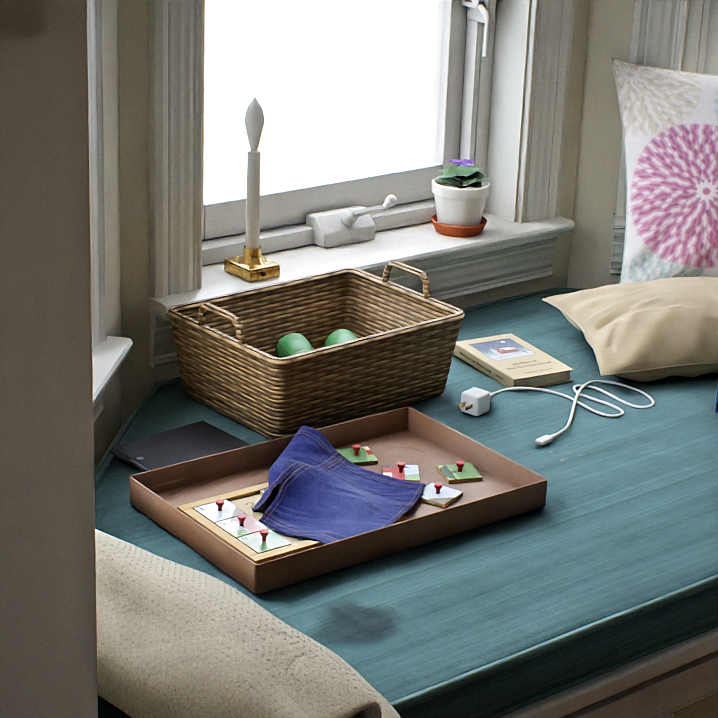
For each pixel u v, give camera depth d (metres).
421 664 2.034
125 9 2.600
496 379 2.839
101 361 2.508
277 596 2.169
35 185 1.271
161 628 1.844
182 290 2.796
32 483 1.345
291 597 2.167
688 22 3.247
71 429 1.351
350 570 2.233
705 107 3.094
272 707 1.726
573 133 3.250
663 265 3.064
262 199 2.994
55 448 1.348
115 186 2.656
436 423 2.575
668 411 2.746
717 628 2.280
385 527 2.250
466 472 2.487
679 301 2.887
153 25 2.622
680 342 2.840
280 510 2.314
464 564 2.261
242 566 2.168
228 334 2.777
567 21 3.135
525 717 2.076
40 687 1.406
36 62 1.243
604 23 3.187
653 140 3.100
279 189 3.027
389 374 2.670
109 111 2.586
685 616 2.231
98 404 2.617
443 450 2.569
